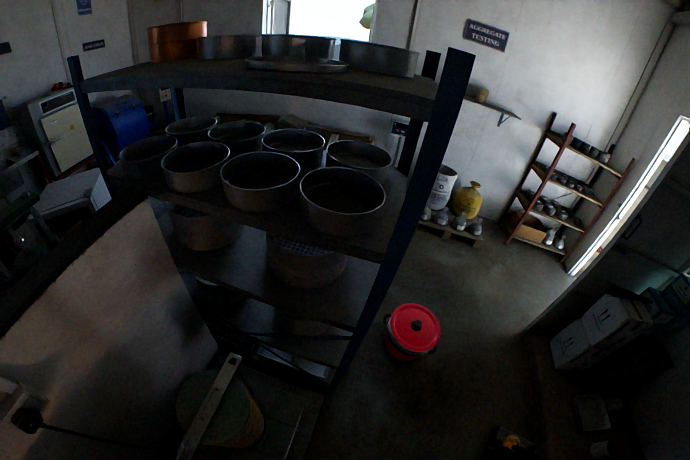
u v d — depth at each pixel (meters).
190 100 2.979
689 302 0.662
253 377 1.222
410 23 1.830
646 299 0.879
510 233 2.430
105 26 2.047
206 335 1.160
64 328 0.413
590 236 1.954
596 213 1.905
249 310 1.182
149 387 0.760
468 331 1.681
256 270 0.889
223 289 1.096
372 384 1.375
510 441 0.992
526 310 1.836
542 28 1.405
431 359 1.511
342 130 2.726
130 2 2.138
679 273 0.833
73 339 0.439
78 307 0.455
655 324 0.830
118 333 0.600
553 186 2.250
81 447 0.422
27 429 0.243
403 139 2.580
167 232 0.978
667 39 0.850
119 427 0.592
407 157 0.823
